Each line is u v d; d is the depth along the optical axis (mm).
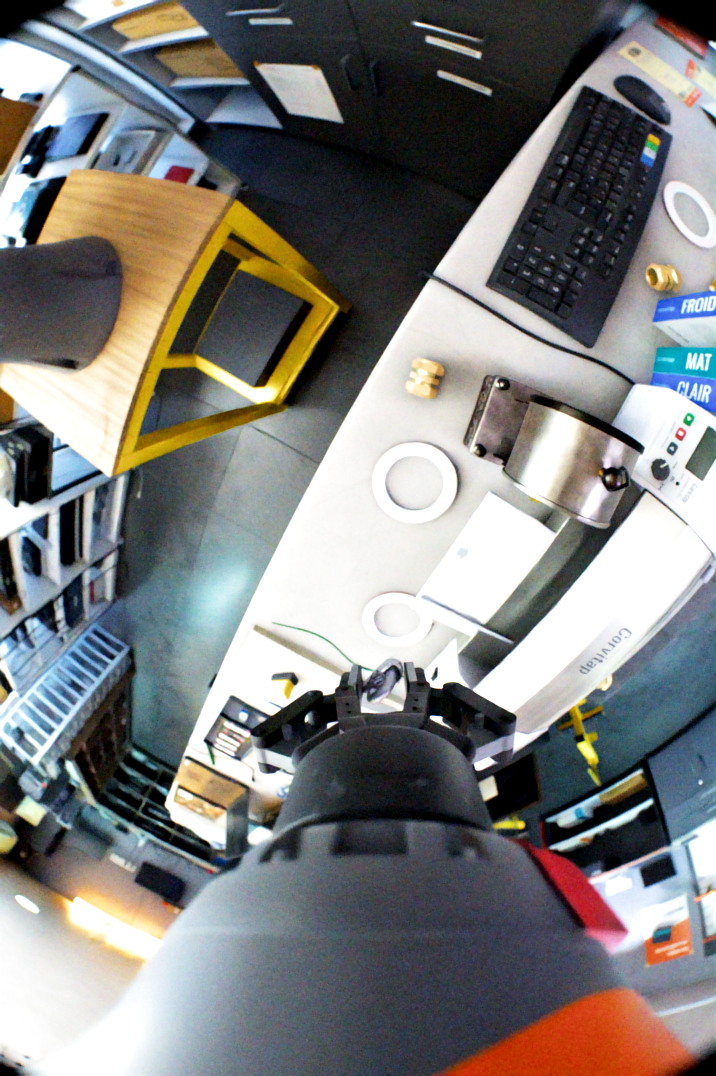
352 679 221
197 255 328
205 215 294
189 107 489
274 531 1567
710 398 214
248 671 657
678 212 178
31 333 272
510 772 1476
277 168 807
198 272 360
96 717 1932
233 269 1048
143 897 2144
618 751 1987
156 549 1749
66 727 1667
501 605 444
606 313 281
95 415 452
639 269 250
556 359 340
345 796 81
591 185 200
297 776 107
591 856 1956
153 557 1780
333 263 1005
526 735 406
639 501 282
